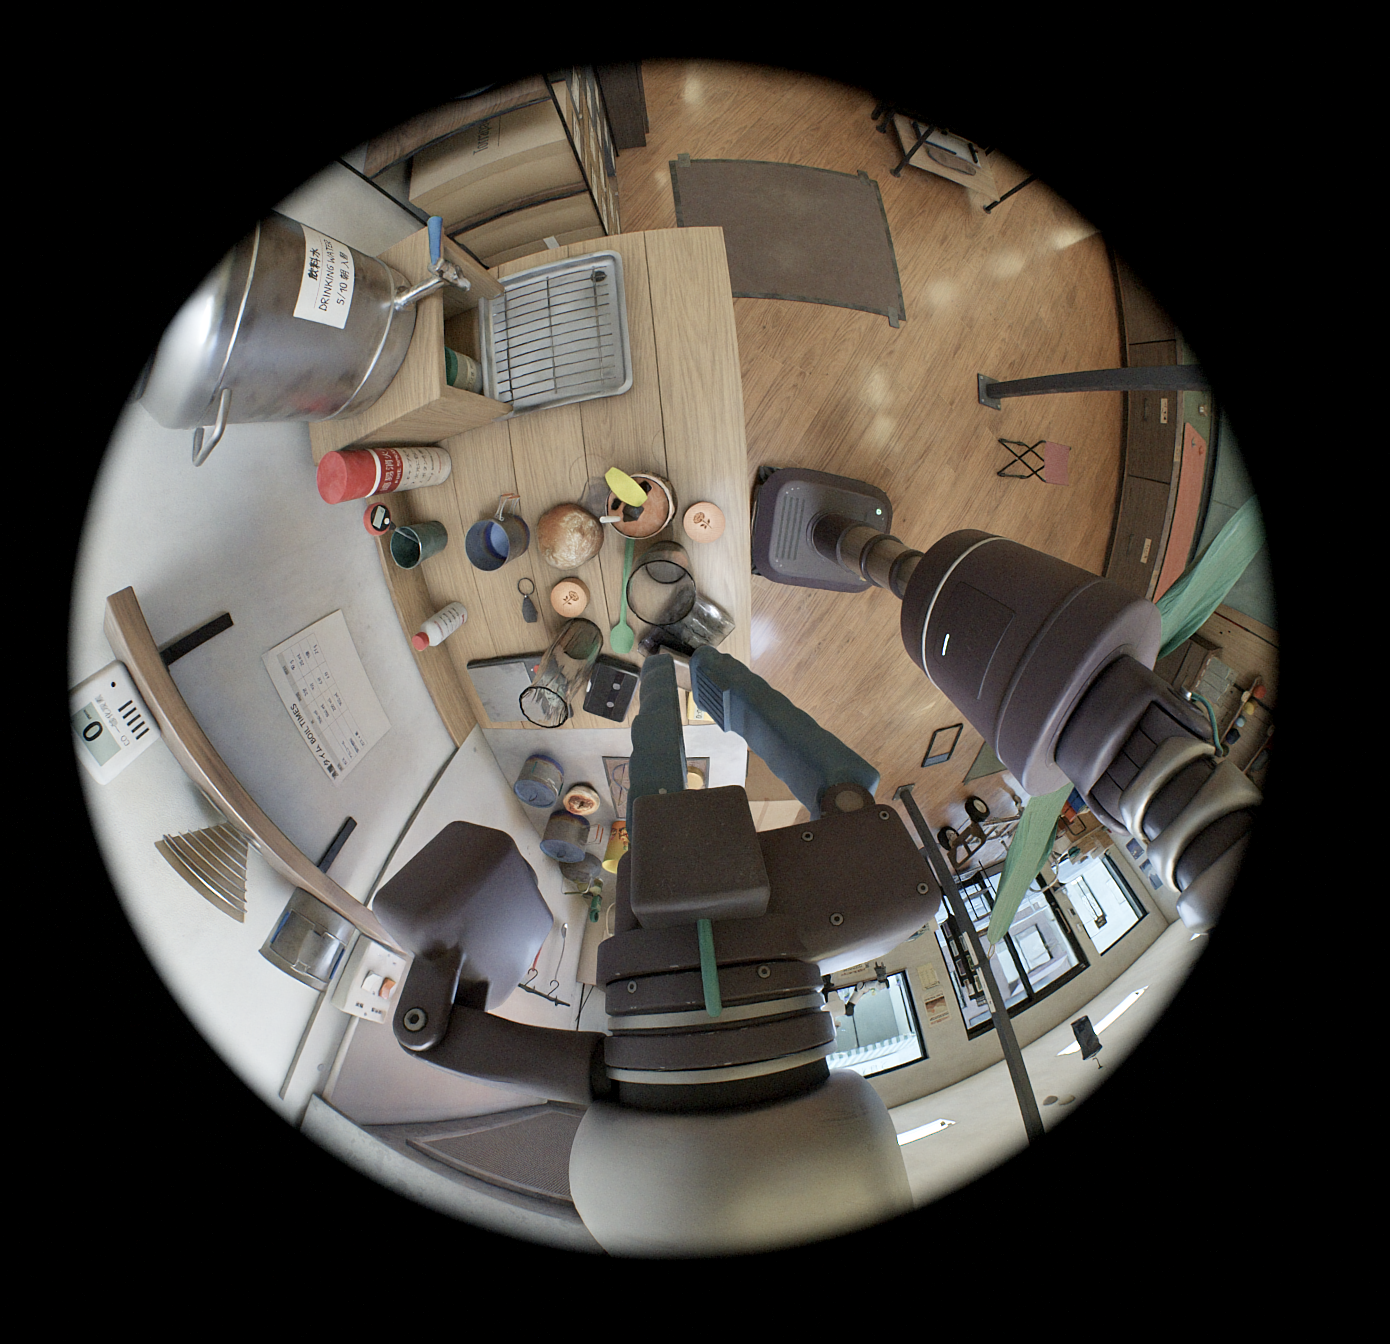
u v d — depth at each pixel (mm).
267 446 191
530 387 395
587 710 639
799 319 862
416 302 181
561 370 384
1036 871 880
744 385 1024
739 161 444
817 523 1064
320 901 184
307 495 275
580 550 474
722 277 307
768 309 853
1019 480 1043
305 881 151
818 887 79
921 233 519
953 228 450
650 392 408
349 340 138
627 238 270
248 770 193
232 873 102
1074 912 1859
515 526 468
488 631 600
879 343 867
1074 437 841
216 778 99
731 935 65
